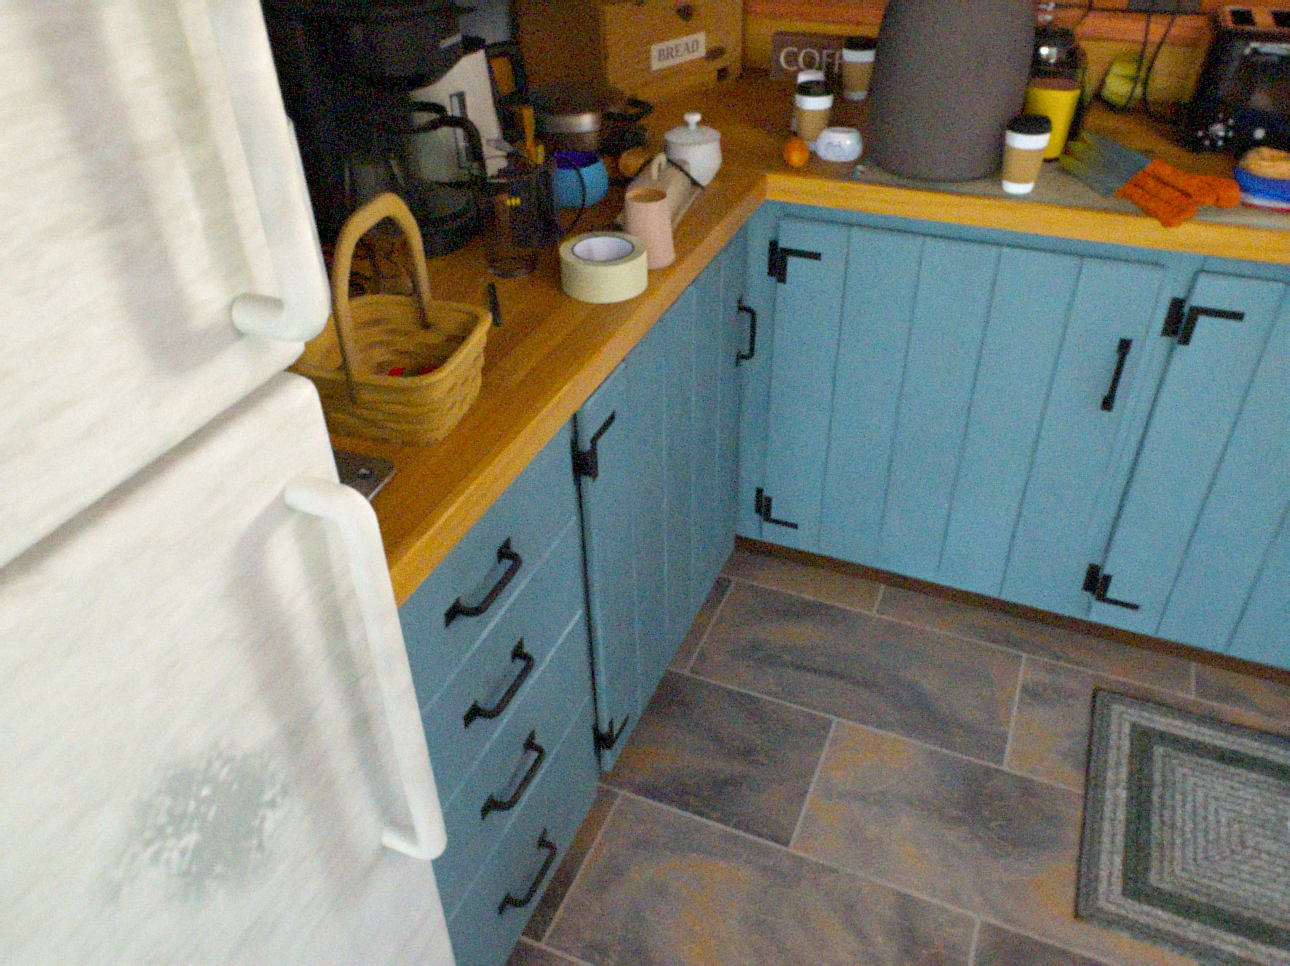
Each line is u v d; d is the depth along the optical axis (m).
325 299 0.531
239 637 0.604
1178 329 1.597
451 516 0.975
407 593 0.931
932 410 1.847
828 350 1.863
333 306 0.954
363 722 0.751
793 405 1.958
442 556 0.976
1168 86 1.950
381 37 1.279
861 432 1.932
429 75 1.328
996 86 1.534
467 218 1.459
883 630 2.117
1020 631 2.108
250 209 0.539
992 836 1.720
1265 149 1.648
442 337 1.146
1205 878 1.646
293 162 0.488
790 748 1.876
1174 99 1.958
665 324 1.474
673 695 1.985
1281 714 1.921
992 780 1.811
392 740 0.795
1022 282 1.656
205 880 0.623
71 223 0.446
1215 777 1.801
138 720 0.545
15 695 0.472
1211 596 1.834
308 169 1.415
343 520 0.604
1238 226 1.476
